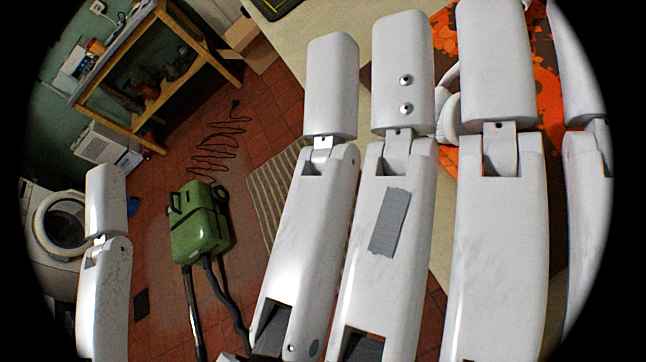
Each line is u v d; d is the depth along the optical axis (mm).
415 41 55
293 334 50
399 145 57
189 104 2205
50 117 1827
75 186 2290
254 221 1313
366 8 200
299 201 63
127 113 2135
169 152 2040
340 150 65
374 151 60
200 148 1818
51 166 2127
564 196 90
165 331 1314
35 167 2021
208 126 1888
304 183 65
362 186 56
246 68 1969
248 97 1789
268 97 1675
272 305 59
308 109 70
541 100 107
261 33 1582
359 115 160
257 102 1713
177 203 1336
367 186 55
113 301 73
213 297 1248
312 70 70
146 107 1853
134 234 1838
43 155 2012
